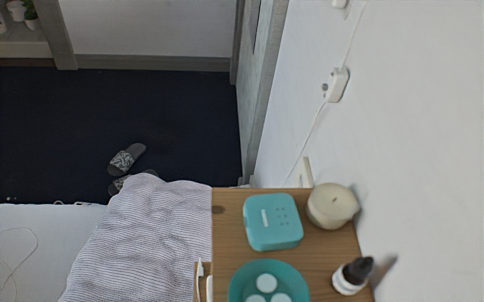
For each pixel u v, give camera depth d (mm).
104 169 1953
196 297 723
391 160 412
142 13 2235
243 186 1569
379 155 441
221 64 2575
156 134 2158
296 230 467
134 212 1060
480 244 269
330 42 620
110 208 1080
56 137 2077
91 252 959
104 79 2465
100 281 919
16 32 2528
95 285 914
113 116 2231
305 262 467
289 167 914
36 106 2236
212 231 487
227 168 2029
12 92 2307
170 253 987
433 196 332
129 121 2213
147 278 916
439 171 324
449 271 304
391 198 410
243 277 436
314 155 707
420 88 355
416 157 361
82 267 943
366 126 479
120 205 1075
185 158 2052
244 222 477
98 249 969
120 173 1919
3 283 1036
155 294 899
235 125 2264
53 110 2224
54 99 2292
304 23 785
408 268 369
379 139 442
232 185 1953
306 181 712
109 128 2160
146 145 2094
